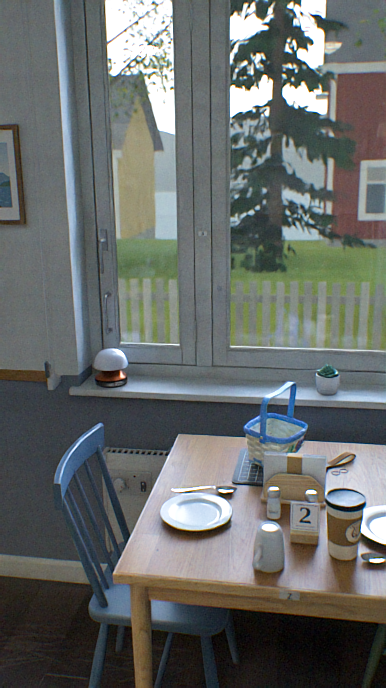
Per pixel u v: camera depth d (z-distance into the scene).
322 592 1.426
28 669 2.219
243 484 1.896
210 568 1.514
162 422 2.426
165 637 2.356
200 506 1.770
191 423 2.407
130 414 2.440
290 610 1.495
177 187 2.349
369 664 2.045
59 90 2.172
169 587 1.486
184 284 2.434
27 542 2.671
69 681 2.164
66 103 2.231
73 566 2.649
